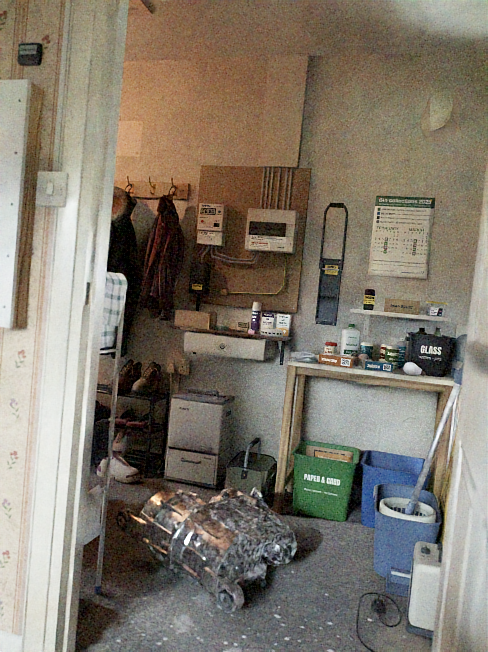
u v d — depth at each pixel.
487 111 2.770
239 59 3.112
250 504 2.077
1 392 1.438
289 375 2.662
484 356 0.320
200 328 2.921
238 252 3.116
